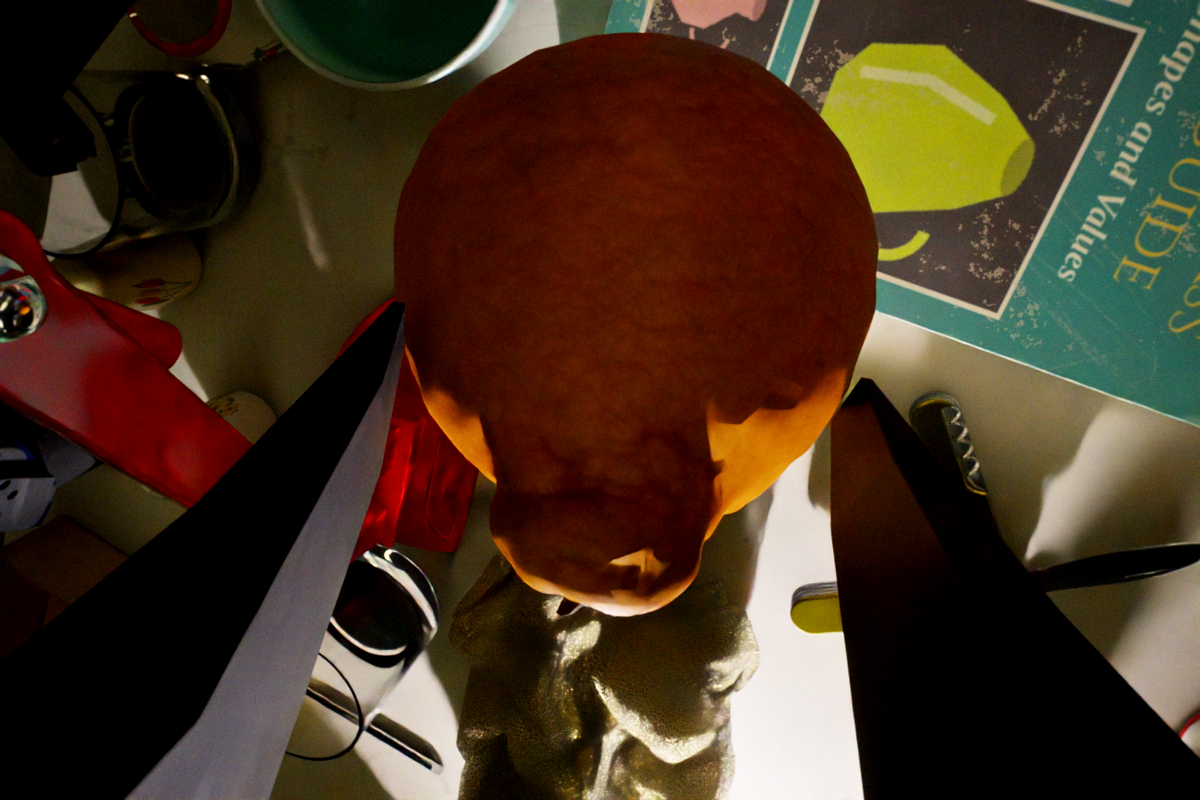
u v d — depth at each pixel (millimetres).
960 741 87
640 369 92
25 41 225
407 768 538
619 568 96
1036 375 349
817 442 386
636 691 389
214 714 64
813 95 311
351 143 399
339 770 557
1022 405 354
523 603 426
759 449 103
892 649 99
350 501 93
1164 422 341
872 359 366
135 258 407
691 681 398
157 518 523
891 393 368
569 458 97
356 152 400
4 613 536
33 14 221
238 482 78
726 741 459
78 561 520
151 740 57
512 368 95
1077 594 375
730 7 309
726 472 103
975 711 84
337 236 419
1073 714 77
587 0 348
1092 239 301
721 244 92
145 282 411
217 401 446
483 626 401
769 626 426
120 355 210
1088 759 73
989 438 363
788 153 97
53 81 242
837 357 104
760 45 311
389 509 446
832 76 307
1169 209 291
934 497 96
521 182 96
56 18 258
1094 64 283
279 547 73
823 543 402
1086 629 380
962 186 308
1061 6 280
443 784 533
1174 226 293
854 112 309
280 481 79
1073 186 297
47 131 207
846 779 445
